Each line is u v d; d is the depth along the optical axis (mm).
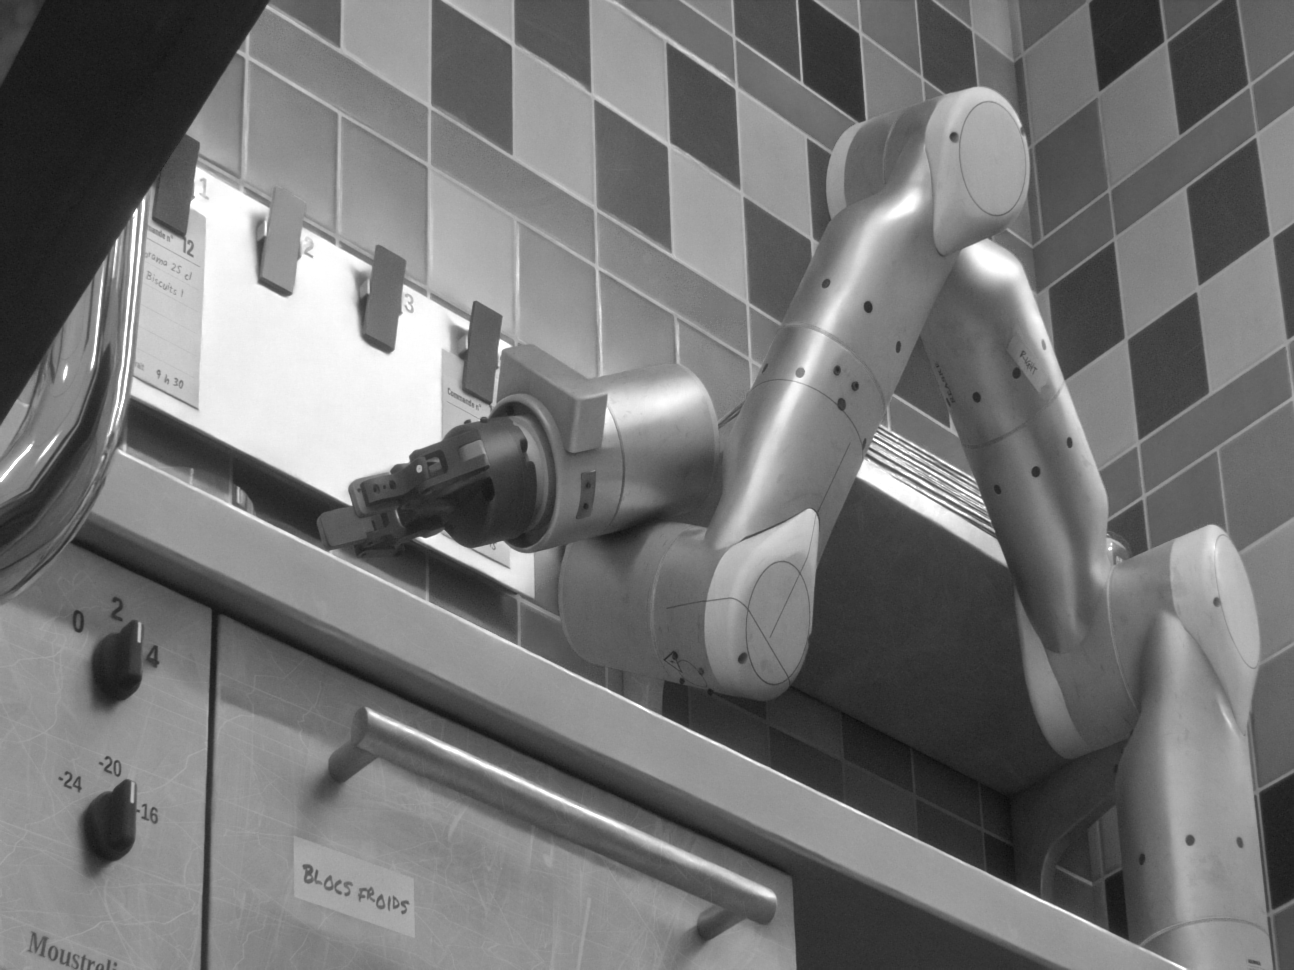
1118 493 3195
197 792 1505
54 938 1411
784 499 2246
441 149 2702
